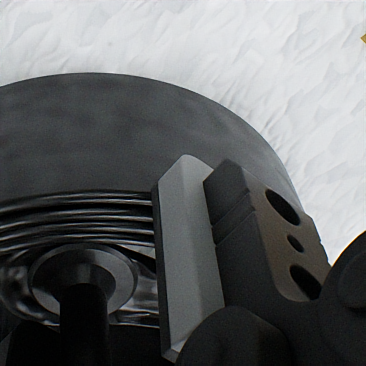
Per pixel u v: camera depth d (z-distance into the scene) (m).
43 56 0.137
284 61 0.141
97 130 0.120
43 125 0.122
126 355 0.148
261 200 0.087
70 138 0.118
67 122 0.122
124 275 0.122
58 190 0.107
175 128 0.125
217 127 0.132
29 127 0.122
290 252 0.080
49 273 0.121
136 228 0.111
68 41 0.136
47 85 0.134
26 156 0.115
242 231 0.082
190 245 0.082
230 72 0.142
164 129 0.123
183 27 0.136
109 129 0.120
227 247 0.082
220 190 0.093
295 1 0.134
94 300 0.115
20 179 0.110
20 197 0.107
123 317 0.129
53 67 0.139
